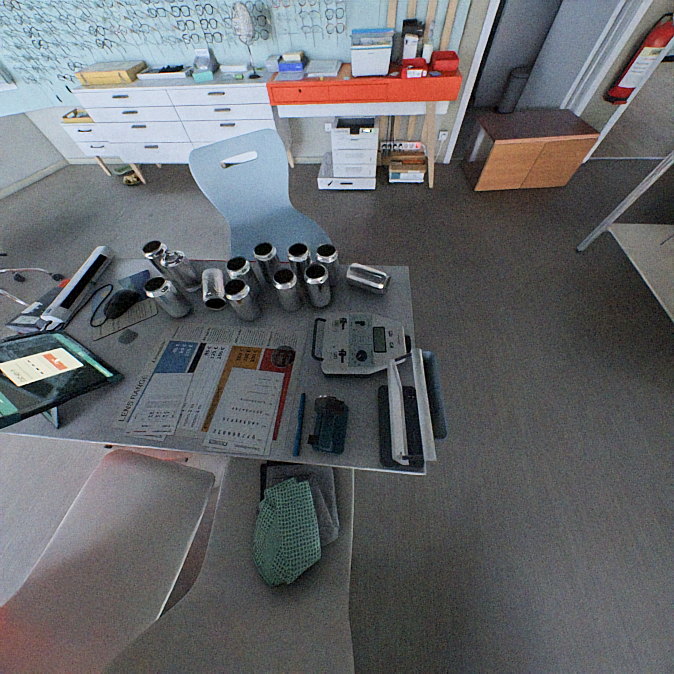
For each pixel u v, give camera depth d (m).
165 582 0.644
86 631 0.596
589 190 2.172
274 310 0.728
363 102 1.828
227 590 0.599
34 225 2.325
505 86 3.046
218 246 2.030
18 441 1.291
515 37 2.711
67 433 0.571
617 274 1.668
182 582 0.974
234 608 0.559
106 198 2.513
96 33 1.875
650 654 0.823
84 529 0.716
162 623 0.492
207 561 0.650
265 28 1.857
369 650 0.858
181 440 0.551
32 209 2.475
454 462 1.141
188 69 1.998
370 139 1.985
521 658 0.832
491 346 1.438
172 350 0.673
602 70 1.882
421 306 1.612
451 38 1.805
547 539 0.986
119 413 0.589
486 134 2.032
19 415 0.482
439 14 1.718
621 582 0.913
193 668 0.427
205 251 2.006
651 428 1.173
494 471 1.115
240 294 0.617
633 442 1.147
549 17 2.575
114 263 0.873
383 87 1.746
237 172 1.138
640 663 0.814
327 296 0.693
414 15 1.720
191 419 0.573
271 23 1.833
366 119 2.071
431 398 1.116
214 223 2.198
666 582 0.908
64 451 1.254
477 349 1.432
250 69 2.009
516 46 2.765
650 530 0.984
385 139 2.424
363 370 0.558
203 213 2.287
